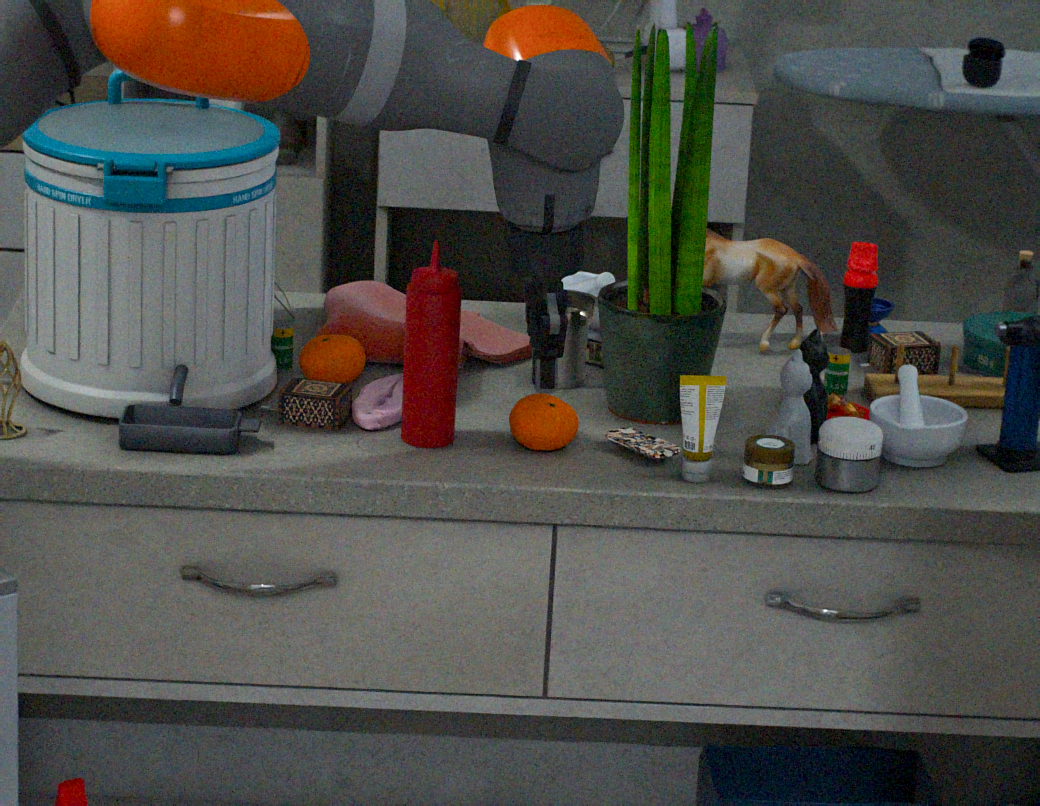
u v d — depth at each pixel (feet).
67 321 9.432
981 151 16.625
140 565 9.254
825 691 9.409
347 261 16.832
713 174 15.368
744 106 15.246
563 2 16.329
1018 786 10.514
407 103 8.681
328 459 9.255
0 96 8.287
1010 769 10.491
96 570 9.259
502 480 9.154
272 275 9.721
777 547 9.240
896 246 16.812
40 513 9.193
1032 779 10.504
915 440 9.372
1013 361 9.439
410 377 9.343
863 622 9.328
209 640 9.342
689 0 16.328
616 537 9.227
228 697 9.405
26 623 9.320
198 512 9.194
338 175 16.660
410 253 16.776
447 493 9.114
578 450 9.454
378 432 9.522
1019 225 16.773
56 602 9.296
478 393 9.949
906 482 9.322
